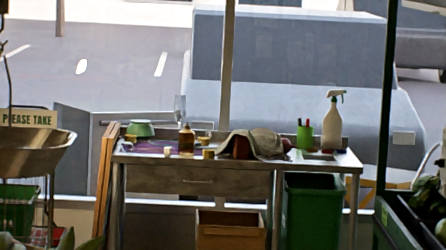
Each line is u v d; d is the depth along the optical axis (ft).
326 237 19.348
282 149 19.641
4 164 8.644
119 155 18.924
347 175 23.296
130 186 19.001
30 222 18.417
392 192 18.728
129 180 18.990
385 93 18.554
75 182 25.901
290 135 20.909
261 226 19.868
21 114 20.769
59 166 26.541
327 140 20.605
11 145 9.553
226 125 21.101
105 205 19.108
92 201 21.210
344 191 19.249
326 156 19.982
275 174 20.881
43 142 9.550
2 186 18.851
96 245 12.552
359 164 19.215
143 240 21.218
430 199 17.791
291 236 19.355
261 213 21.289
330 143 20.612
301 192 19.192
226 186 19.029
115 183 19.044
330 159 19.989
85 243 12.499
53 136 9.547
